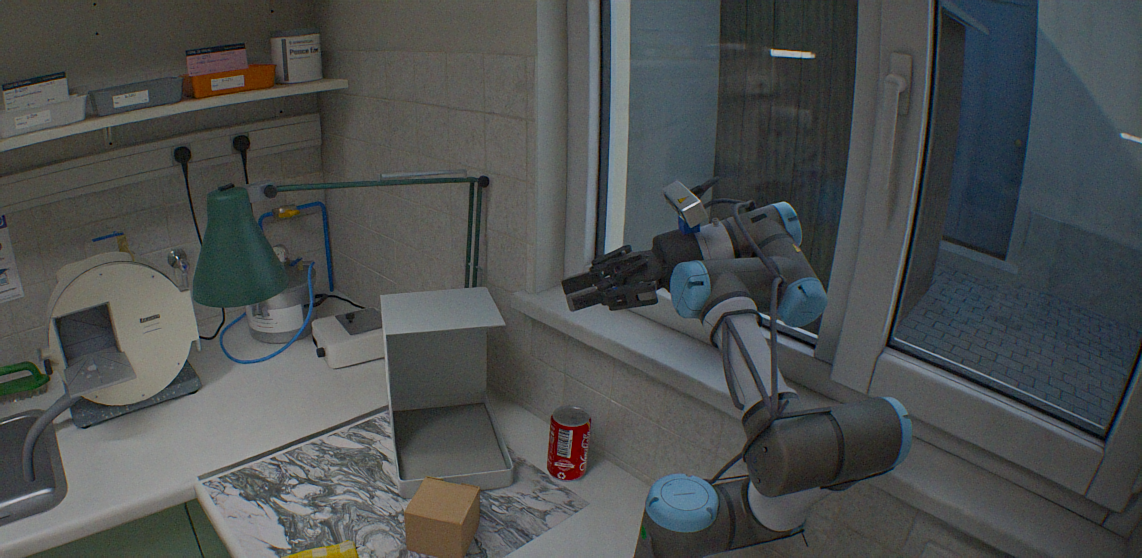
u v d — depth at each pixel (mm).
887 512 658
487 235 1226
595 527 948
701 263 661
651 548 710
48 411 1188
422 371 1228
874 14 595
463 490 934
